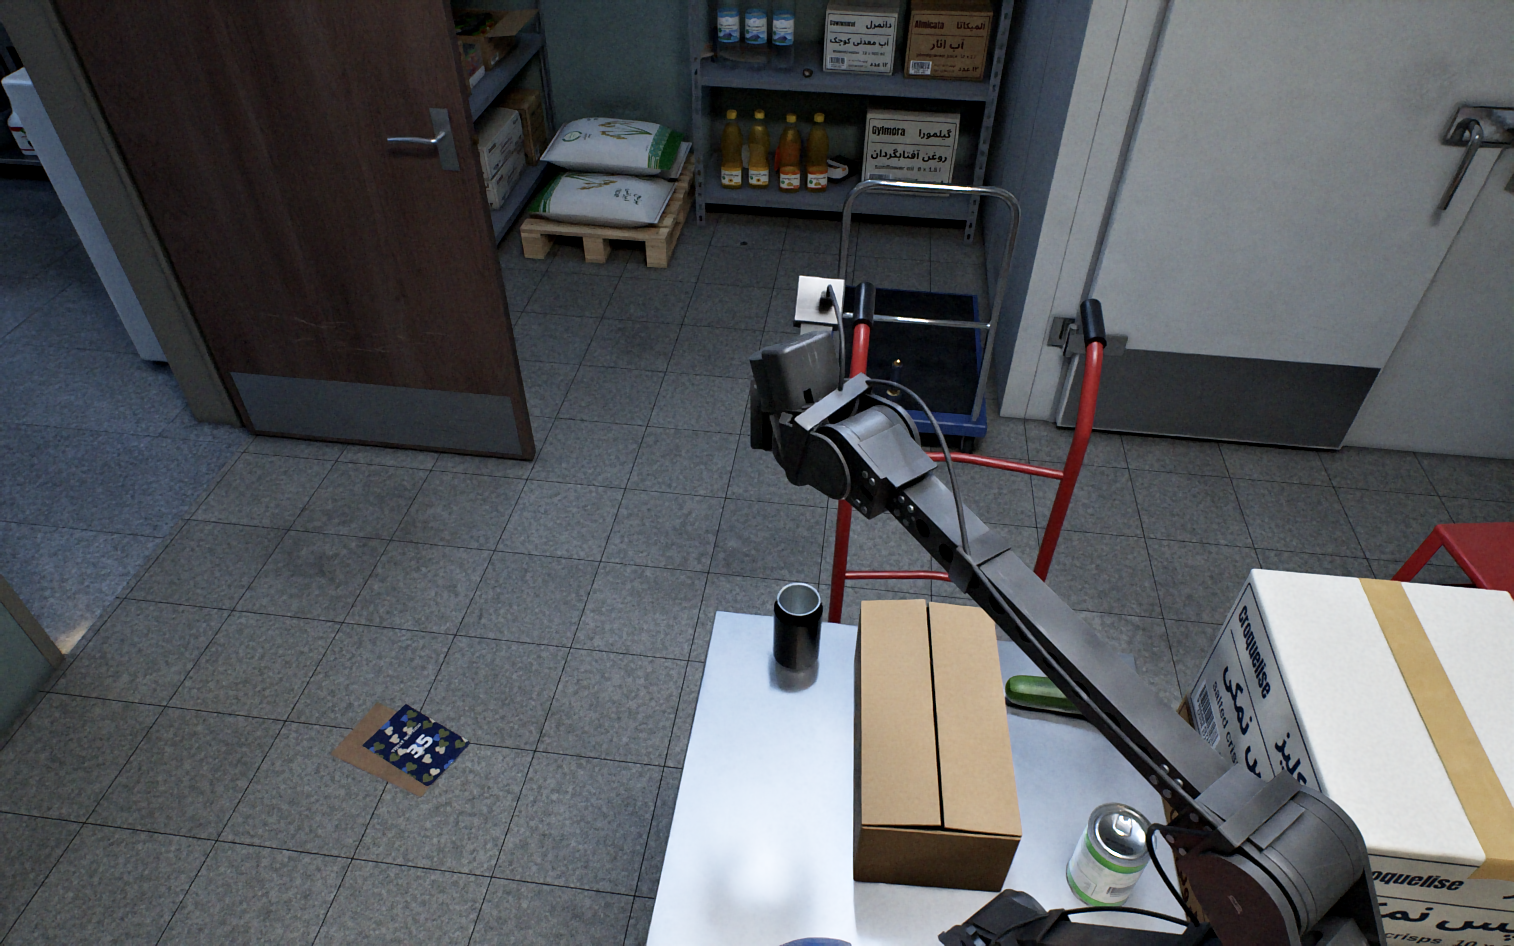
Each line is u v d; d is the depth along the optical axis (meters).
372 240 2.496
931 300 3.356
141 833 2.051
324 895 1.957
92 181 2.538
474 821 2.080
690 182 4.158
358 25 2.131
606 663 2.395
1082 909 0.824
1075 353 2.894
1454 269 2.628
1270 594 1.136
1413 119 2.328
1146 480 2.924
